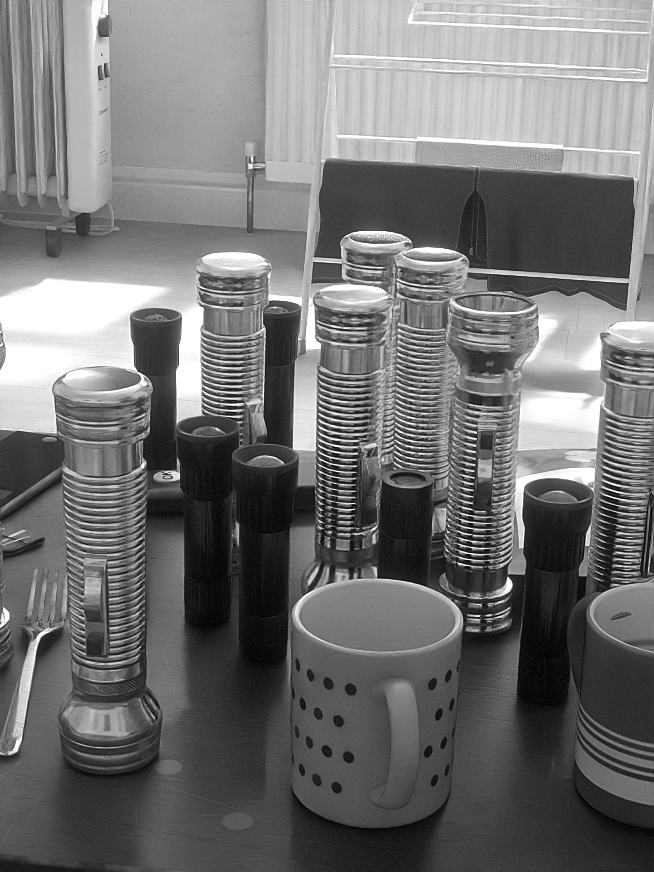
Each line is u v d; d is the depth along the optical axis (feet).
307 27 11.599
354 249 3.375
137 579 2.574
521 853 2.478
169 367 3.761
